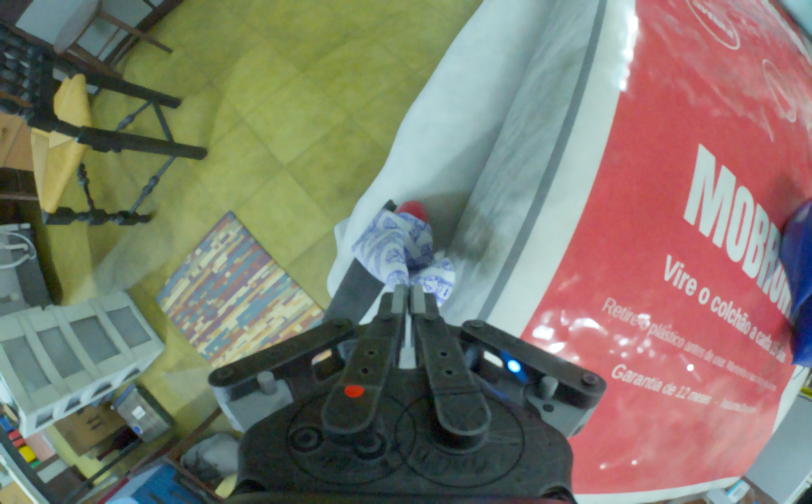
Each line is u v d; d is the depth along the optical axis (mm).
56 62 347
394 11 854
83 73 454
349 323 107
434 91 404
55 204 473
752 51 161
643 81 170
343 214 897
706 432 193
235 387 67
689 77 173
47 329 503
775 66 159
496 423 58
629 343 191
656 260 186
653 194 180
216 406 951
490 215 238
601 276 180
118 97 897
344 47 867
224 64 880
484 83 400
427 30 856
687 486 187
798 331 158
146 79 890
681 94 174
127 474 642
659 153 177
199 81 885
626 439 195
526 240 181
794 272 133
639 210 179
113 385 747
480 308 186
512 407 63
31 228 952
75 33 434
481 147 411
